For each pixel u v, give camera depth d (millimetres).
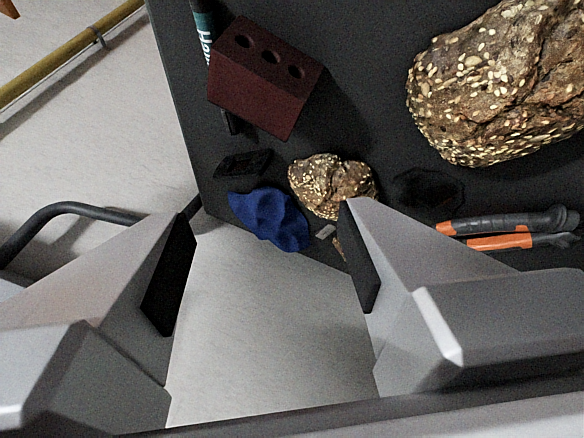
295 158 319
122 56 785
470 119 166
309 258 664
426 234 55
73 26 788
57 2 811
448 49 156
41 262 526
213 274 594
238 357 540
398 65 187
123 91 736
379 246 51
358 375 580
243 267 616
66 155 625
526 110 147
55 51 673
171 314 56
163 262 55
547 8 126
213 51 172
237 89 193
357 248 59
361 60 193
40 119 646
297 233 475
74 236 559
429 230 56
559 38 130
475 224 274
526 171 224
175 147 703
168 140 707
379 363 53
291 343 574
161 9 213
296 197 400
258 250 642
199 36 208
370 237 55
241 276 607
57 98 680
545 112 147
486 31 144
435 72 162
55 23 777
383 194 320
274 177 372
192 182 673
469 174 248
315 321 605
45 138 630
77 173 614
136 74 771
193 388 502
